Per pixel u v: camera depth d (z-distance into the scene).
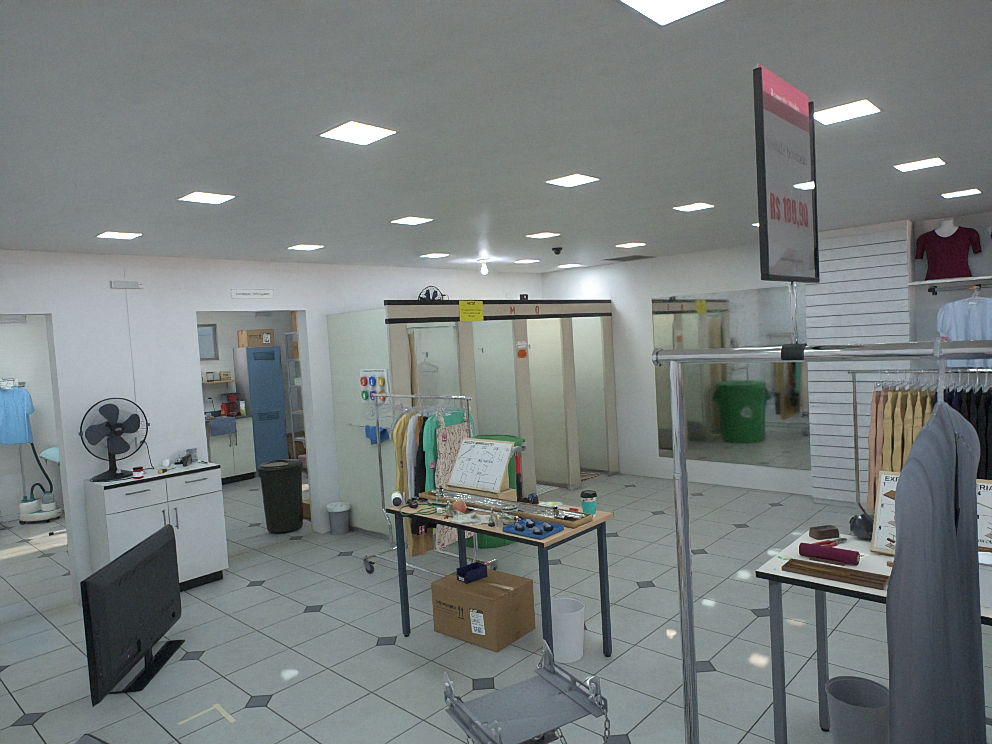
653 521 5.982
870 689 2.678
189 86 1.914
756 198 4.209
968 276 5.379
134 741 3.039
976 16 1.759
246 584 4.988
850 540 2.678
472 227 4.681
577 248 6.235
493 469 3.981
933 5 1.681
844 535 2.743
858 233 5.841
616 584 4.563
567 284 8.354
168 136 2.342
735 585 4.425
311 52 1.740
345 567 5.237
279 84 1.938
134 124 2.201
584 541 5.532
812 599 4.135
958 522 0.917
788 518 5.834
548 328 7.467
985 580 2.004
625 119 2.455
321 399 6.221
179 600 4.177
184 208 3.520
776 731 2.445
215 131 2.319
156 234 4.229
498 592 3.770
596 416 8.080
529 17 1.618
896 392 4.406
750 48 1.880
